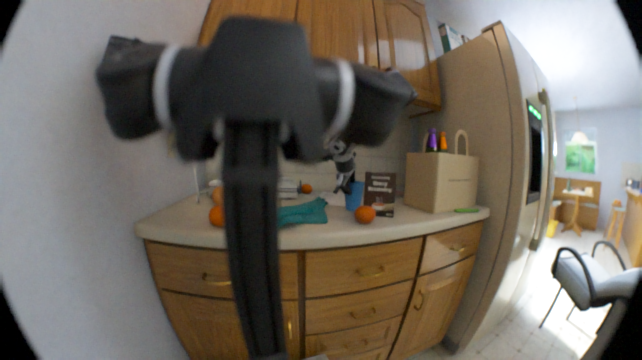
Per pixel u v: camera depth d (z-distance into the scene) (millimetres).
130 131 142
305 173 1063
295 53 170
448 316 625
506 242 519
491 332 612
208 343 402
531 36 812
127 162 333
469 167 640
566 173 1814
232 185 188
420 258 549
